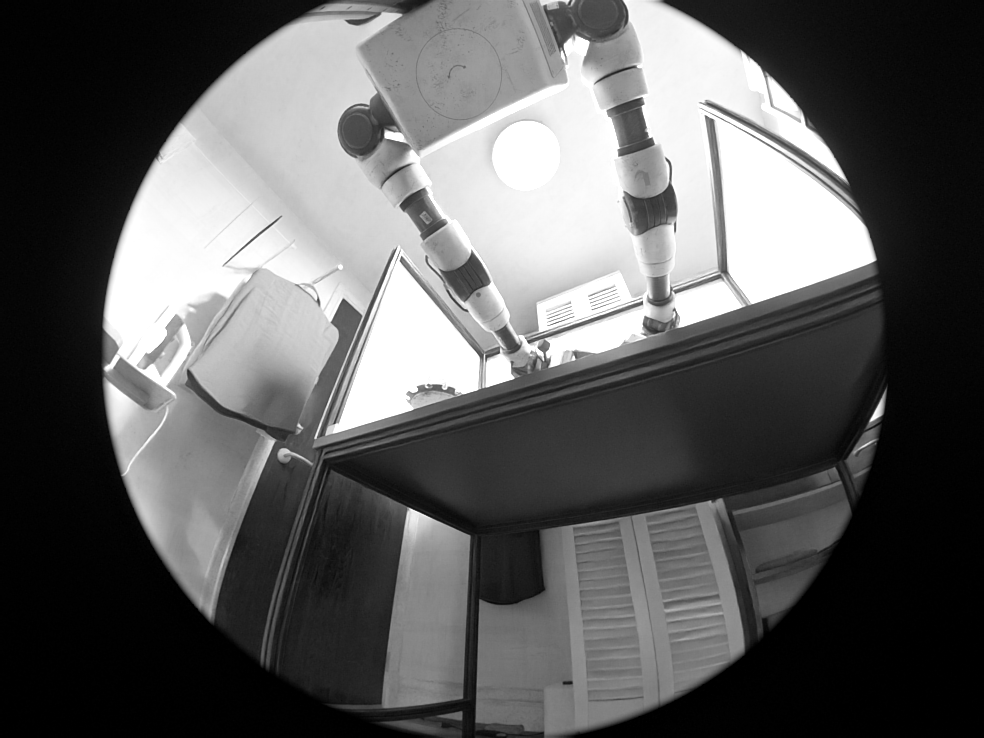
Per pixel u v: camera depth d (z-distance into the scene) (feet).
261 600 3.561
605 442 2.327
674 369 1.601
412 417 2.148
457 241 2.177
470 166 5.529
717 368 1.724
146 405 2.852
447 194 5.890
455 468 2.678
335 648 4.109
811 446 2.459
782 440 2.354
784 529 3.678
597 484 2.904
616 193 5.812
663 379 1.797
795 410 2.041
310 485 2.287
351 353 3.120
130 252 3.305
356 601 4.728
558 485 2.921
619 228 6.311
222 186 4.798
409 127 1.516
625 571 3.459
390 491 2.879
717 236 4.108
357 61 4.331
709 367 1.719
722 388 1.856
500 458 2.531
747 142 2.662
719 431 2.224
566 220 6.223
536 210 6.091
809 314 1.373
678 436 2.268
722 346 1.483
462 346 5.381
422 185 2.056
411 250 6.732
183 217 4.099
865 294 1.262
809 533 3.478
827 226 2.023
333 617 4.300
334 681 3.830
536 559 4.834
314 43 4.075
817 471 2.649
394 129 1.939
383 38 1.235
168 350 3.573
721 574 2.985
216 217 4.599
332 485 5.131
